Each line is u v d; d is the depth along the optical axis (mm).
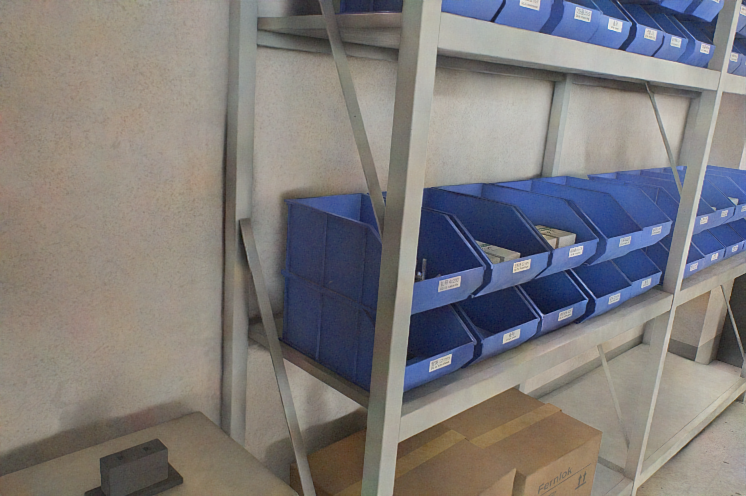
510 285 1273
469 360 1223
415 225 938
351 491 1361
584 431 1809
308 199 1252
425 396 1107
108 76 1069
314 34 1209
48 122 1020
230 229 1273
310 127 1396
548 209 1523
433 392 1124
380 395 999
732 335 3264
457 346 1206
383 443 1012
